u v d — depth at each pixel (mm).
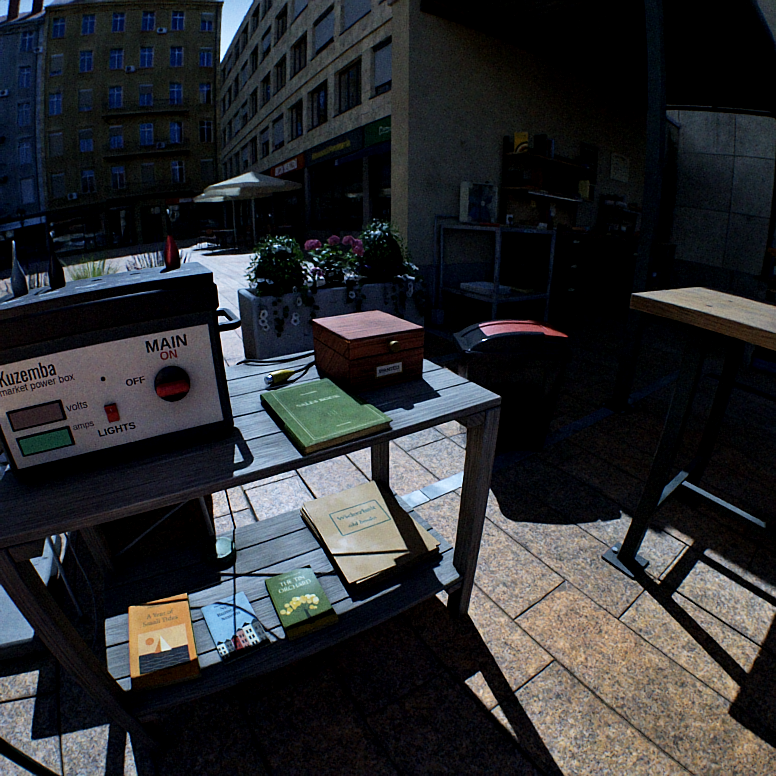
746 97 2863
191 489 448
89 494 418
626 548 1019
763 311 785
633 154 4375
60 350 399
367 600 785
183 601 726
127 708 488
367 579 806
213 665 615
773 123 3613
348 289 2446
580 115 3649
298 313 2329
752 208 4308
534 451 1623
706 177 4763
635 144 4340
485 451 720
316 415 598
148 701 522
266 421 610
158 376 471
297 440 536
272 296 2235
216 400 532
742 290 4760
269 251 2319
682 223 5322
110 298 416
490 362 1448
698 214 5055
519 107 3208
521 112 3239
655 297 811
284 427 574
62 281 469
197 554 874
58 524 364
